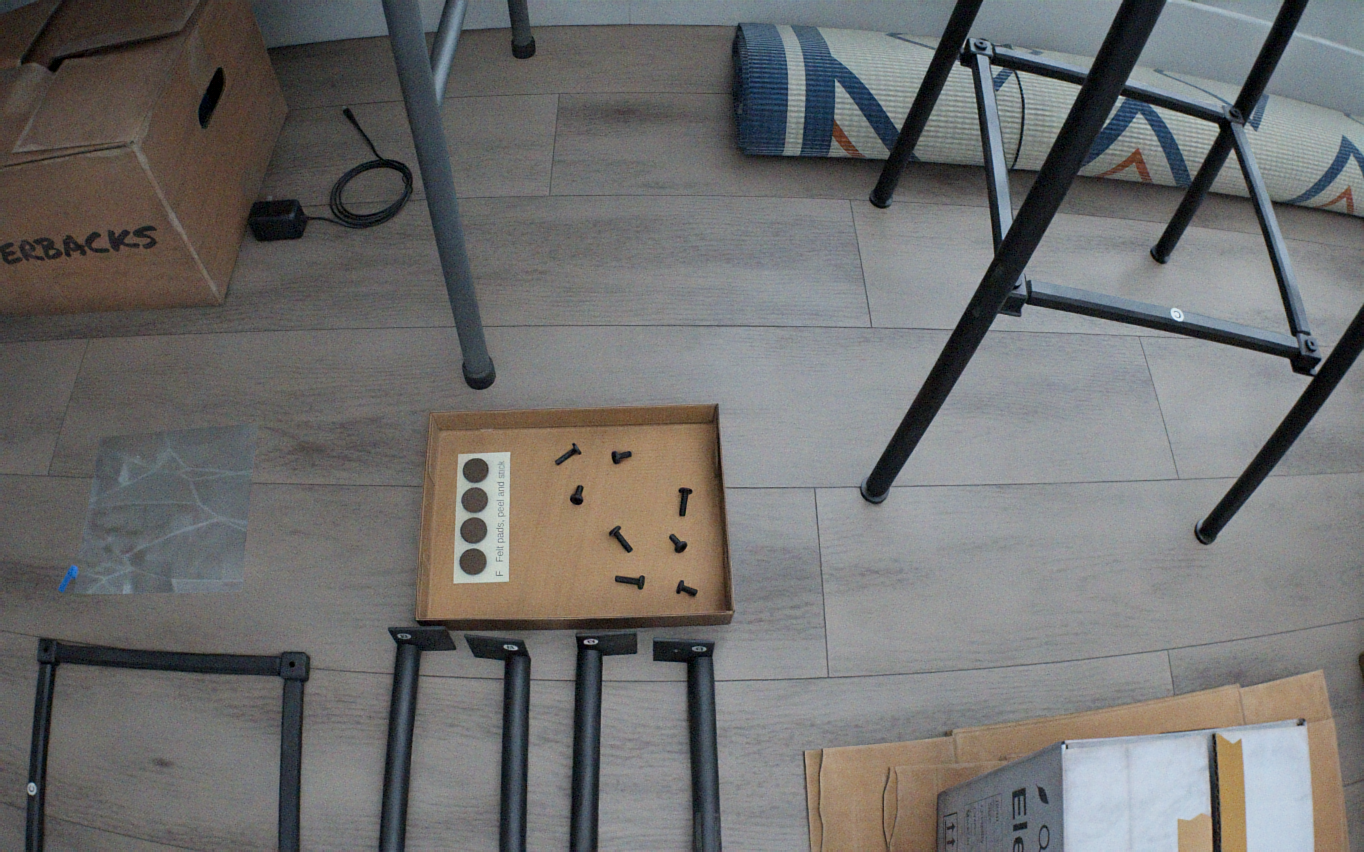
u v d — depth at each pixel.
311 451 0.852
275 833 0.673
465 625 0.754
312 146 1.059
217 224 0.906
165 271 0.878
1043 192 0.510
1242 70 1.143
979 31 1.152
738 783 0.706
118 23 0.801
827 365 0.903
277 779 0.696
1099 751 0.457
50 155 0.713
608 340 0.915
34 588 0.769
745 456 0.853
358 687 0.741
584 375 0.895
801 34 1.011
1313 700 0.709
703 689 0.725
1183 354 0.918
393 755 0.692
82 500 0.820
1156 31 1.108
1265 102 1.005
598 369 0.898
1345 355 0.556
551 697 0.741
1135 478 0.842
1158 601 0.777
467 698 0.739
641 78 1.113
